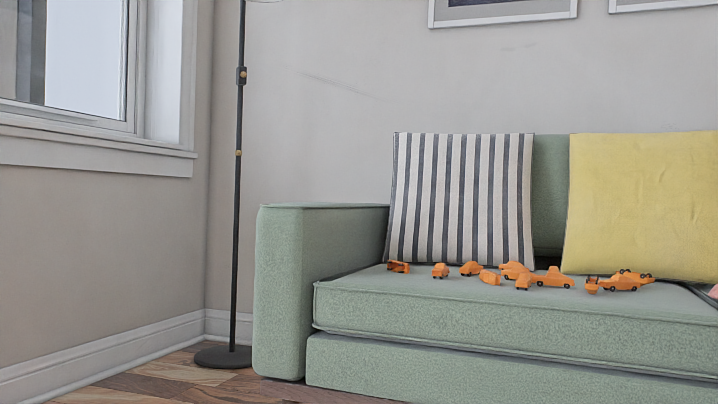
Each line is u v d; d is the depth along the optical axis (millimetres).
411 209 1657
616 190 1513
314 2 2333
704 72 1859
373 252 1789
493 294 1200
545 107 2023
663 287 1376
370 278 1370
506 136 1713
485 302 1172
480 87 2101
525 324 1143
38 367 1701
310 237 1346
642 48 1921
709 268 1395
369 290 1261
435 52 2159
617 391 1090
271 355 1332
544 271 1612
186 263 2366
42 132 1666
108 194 1950
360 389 1268
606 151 1571
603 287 1285
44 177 1711
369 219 1745
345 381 1280
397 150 1768
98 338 1930
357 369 1270
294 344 1320
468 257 1608
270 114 2397
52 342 1758
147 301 2151
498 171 1646
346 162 2278
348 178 2274
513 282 1373
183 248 2344
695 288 1496
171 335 2268
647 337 1070
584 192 1557
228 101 2467
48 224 1729
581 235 1519
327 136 2307
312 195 2327
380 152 2229
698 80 1864
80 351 1850
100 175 1915
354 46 2271
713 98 1850
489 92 2089
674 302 1174
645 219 1458
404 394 1232
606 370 1123
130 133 2262
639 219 1465
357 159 2262
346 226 1559
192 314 2405
